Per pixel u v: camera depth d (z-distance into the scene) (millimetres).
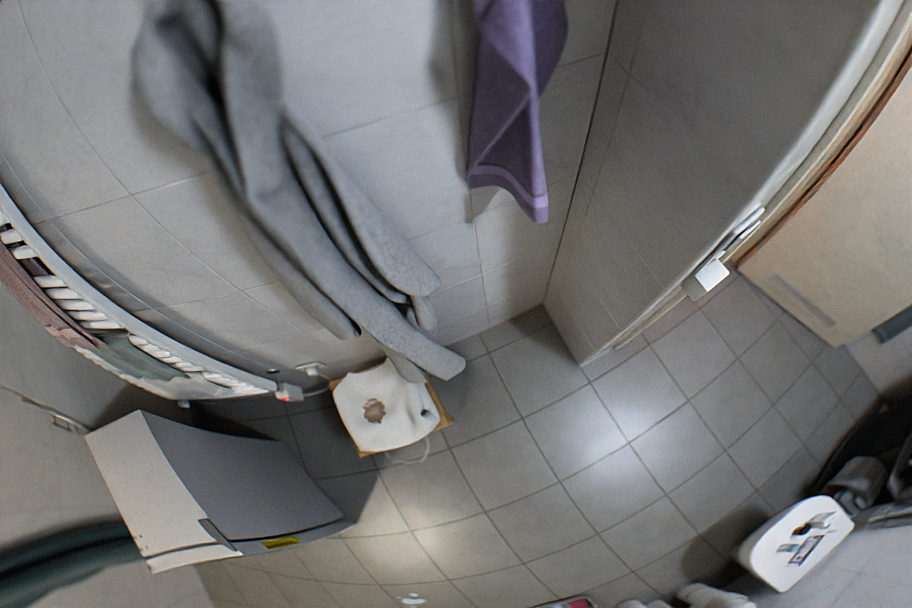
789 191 503
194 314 519
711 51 408
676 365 1228
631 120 592
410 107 483
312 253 357
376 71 426
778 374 1119
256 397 965
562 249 1051
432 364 750
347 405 835
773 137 353
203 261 456
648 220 613
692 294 597
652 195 586
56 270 203
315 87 397
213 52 247
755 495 676
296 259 322
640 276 680
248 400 951
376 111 460
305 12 342
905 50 742
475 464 931
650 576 428
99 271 336
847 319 1060
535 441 1014
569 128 689
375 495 768
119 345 334
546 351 1300
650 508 750
